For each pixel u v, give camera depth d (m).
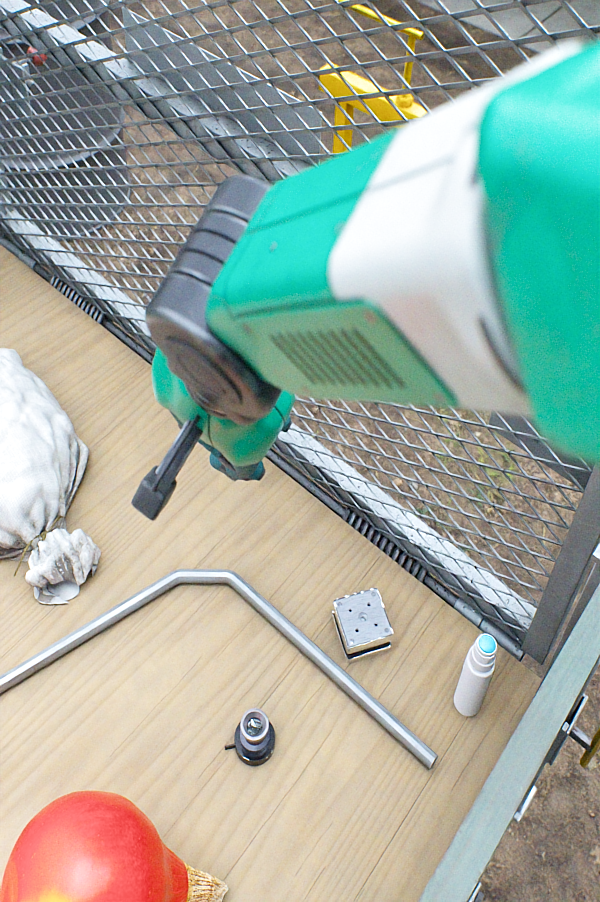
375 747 0.880
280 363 0.301
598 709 1.511
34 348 1.242
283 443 1.096
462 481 1.834
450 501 1.793
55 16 1.952
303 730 0.888
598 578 0.743
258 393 0.341
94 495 1.074
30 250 1.354
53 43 1.017
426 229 0.190
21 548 1.008
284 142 0.864
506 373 0.187
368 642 0.921
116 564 1.009
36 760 0.856
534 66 0.187
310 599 0.990
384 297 0.209
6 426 0.997
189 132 0.914
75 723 0.882
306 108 0.819
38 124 2.090
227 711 0.898
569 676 0.598
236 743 0.863
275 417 0.482
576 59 0.167
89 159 2.220
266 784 0.850
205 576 0.987
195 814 0.829
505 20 3.361
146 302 2.175
